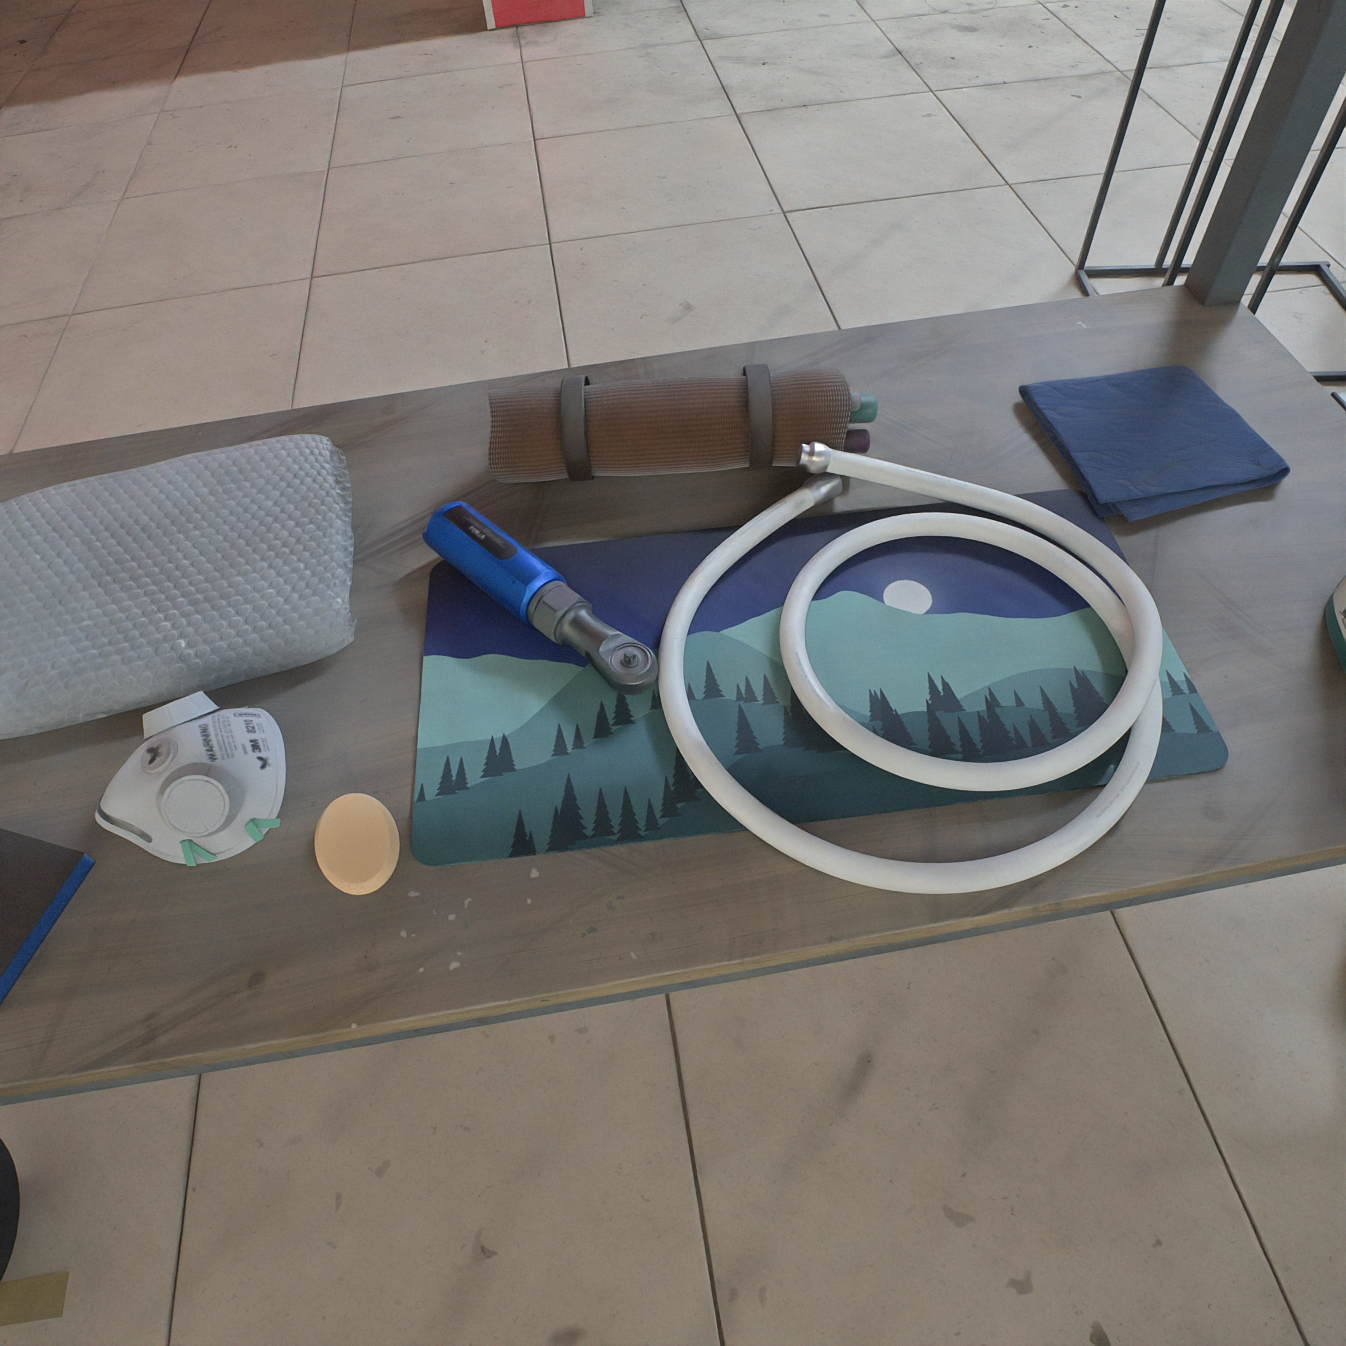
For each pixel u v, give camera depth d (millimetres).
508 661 635
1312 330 1303
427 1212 702
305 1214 705
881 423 767
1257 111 736
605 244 1534
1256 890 819
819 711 580
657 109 1839
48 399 1362
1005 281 1411
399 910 533
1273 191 761
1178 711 583
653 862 543
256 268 1553
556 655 636
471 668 633
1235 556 661
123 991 512
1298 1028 747
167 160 1832
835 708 579
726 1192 700
